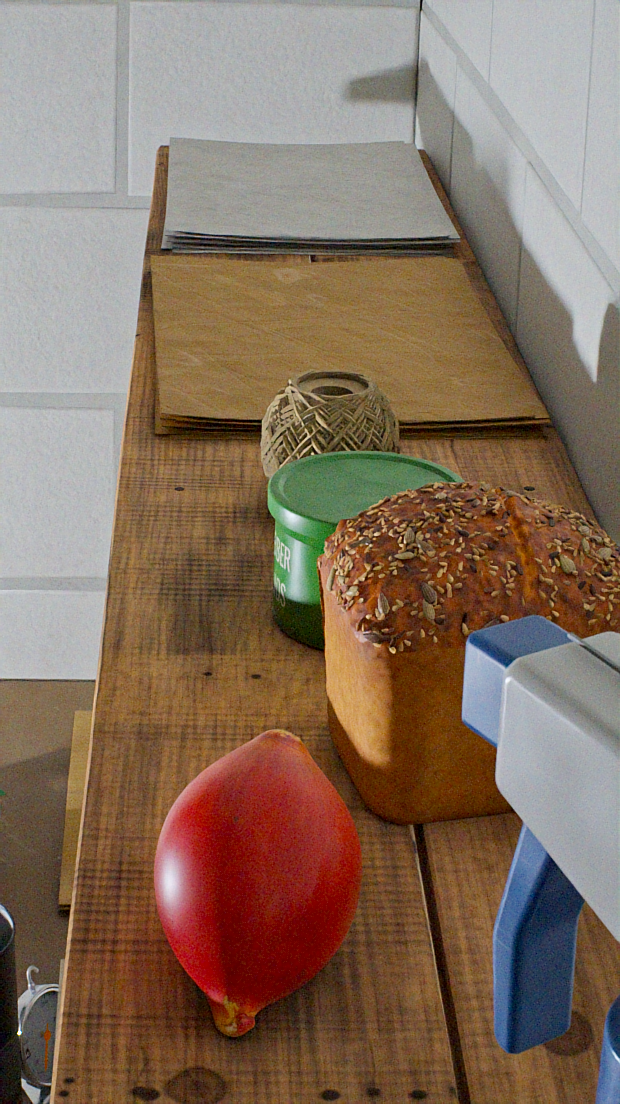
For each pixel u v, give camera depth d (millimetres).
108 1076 617
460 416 1157
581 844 291
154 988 662
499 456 1133
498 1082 621
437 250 1528
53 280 2037
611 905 288
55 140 1985
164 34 1952
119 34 1951
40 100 1969
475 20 1558
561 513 781
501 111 1427
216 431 1146
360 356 1257
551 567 748
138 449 1124
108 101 1974
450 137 1716
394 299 1380
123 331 2061
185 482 1080
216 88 1975
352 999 661
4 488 2117
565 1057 633
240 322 1313
